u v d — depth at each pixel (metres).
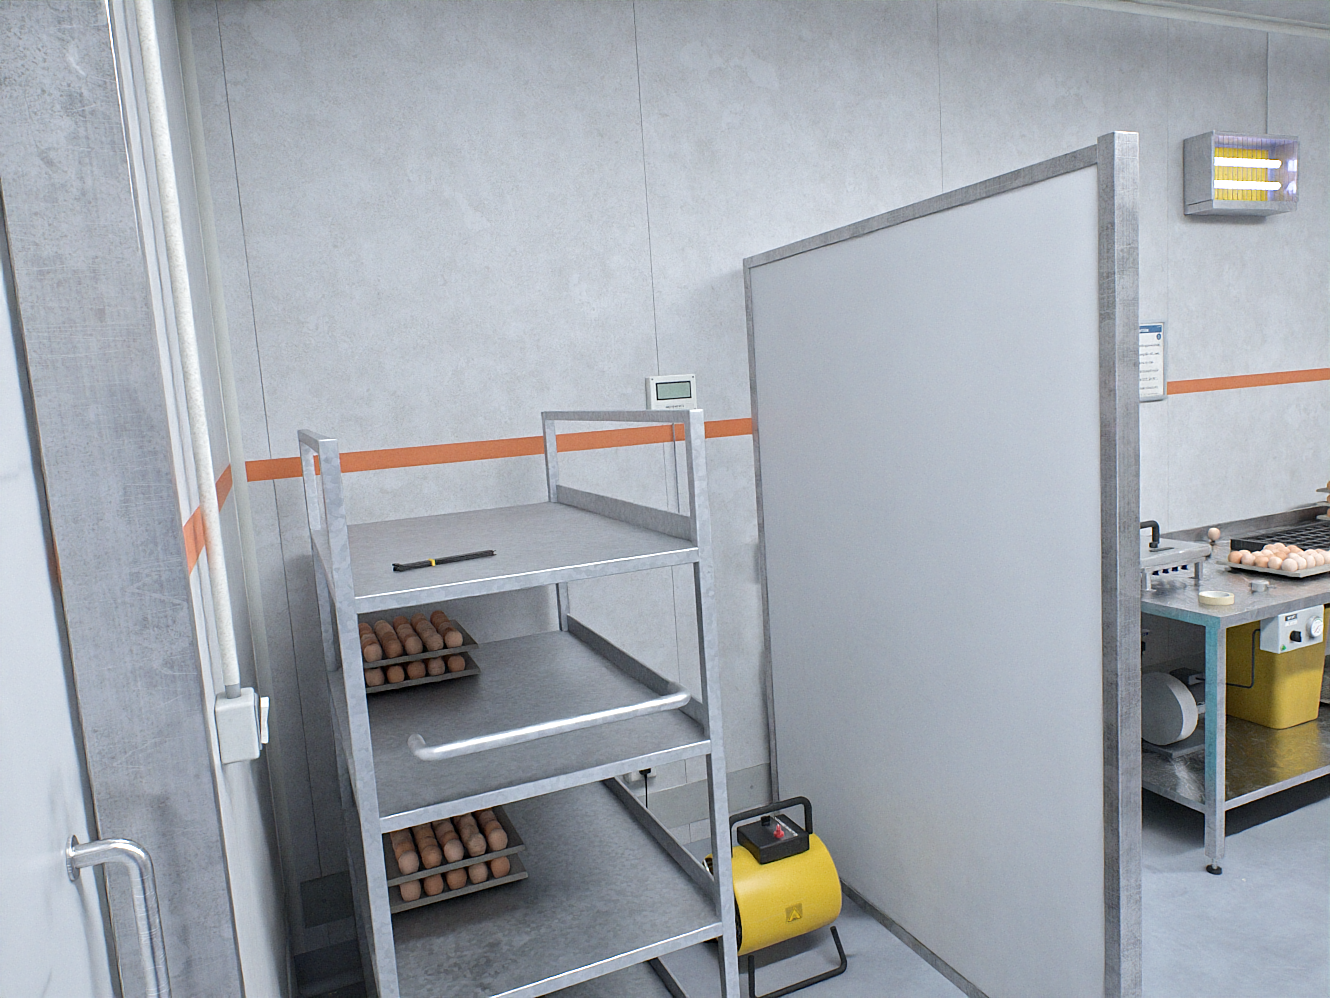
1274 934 2.571
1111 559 1.721
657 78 2.796
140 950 0.891
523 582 1.596
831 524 2.598
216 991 0.996
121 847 0.874
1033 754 1.976
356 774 1.509
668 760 1.740
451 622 2.490
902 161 3.178
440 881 1.956
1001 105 3.328
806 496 2.704
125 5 1.097
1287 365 4.089
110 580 0.923
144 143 1.127
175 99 1.915
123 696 0.936
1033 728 1.967
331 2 2.417
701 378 2.941
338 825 2.606
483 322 2.648
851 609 2.553
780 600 2.916
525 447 2.728
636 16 2.753
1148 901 2.766
